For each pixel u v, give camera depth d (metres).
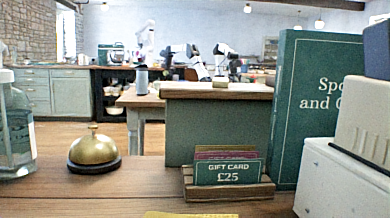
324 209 0.238
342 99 0.235
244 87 0.433
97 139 0.396
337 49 0.315
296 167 0.348
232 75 2.093
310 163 0.264
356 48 0.317
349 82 0.226
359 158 0.209
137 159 0.450
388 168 0.183
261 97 0.401
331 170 0.230
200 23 8.820
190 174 0.351
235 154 0.348
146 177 0.383
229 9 8.536
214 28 8.909
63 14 7.458
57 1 6.200
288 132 0.336
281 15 9.060
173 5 8.207
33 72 3.708
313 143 0.261
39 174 0.374
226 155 0.347
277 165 0.346
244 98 0.398
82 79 3.806
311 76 0.321
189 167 0.376
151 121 4.079
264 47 9.023
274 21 9.081
